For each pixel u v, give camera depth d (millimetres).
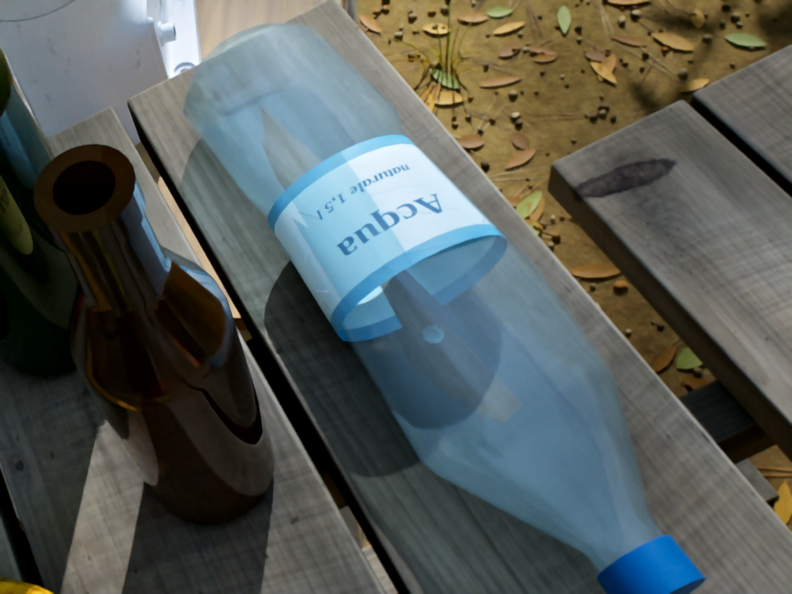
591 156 826
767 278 732
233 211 541
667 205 784
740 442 741
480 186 505
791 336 706
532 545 410
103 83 713
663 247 767
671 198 786
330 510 441
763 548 386
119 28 694
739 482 400
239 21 793
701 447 411
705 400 737
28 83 711
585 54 1397
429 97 1431
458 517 424
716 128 821
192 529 454
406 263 437
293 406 503
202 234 541
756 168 780
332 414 464
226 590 436
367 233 451
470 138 1375
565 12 1443
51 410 508
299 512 444
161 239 545
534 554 408
